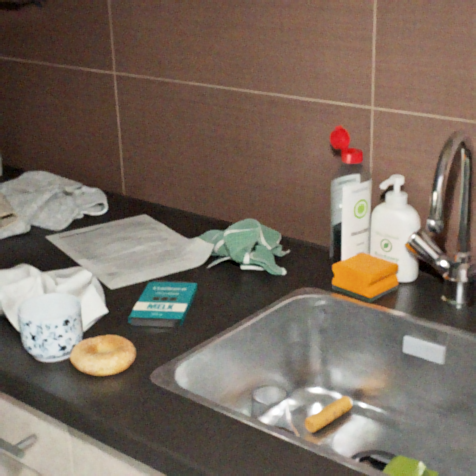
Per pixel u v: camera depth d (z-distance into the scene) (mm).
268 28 1501
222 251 1497
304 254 1542
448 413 1290
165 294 1377
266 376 1353
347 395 1400
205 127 1662
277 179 1588
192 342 1247
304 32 1457
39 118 1977
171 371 1168
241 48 1551
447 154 1156
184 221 1719
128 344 1195
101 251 1579
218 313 1332
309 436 1322
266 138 1576
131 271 1492
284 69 1505
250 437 1022
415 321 1287
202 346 1231
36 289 1281
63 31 1838
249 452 994
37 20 1881
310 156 1525
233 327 1283
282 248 1572
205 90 1635
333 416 1344
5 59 1992
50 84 1917
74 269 1472
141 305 1342
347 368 1389
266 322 1330
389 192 1405
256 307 1347
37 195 1750
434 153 1370
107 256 1558
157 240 1616
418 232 1334
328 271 1469
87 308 1294
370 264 1383
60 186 1770
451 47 1300
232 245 1456
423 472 1138
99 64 1798
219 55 1588
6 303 1271
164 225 1696
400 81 1370
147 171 1802
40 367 1192
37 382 1154
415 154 1392
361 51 1399
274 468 965
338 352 1393
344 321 1369
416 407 1324
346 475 950
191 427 1045
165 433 1035
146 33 1687
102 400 1108
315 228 1566
